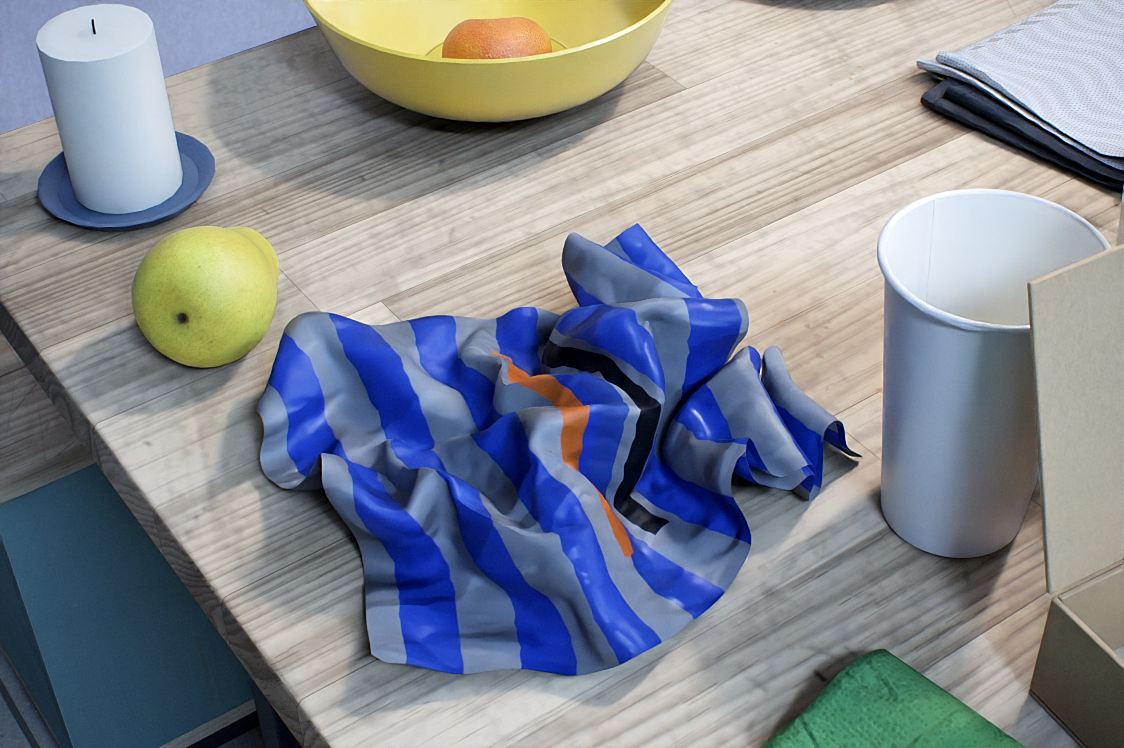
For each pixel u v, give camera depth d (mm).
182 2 1557
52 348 831
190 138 954
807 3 1074
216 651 1450
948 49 1028
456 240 891
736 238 888
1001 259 694
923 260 691
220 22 1592
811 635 684
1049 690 645
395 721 656
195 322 779
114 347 830
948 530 702
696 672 671
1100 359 598
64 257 887
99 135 876
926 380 651
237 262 783
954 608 693
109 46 858
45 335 838
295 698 667
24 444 1221
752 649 679
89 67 850
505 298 853
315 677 673
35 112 1529
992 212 683
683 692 663
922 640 681
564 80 906
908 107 980
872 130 962
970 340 625
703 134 963
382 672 674
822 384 799
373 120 981
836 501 741
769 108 982
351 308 850
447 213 910
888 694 637
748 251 879
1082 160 919
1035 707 655
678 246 883
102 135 876
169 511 744
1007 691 661
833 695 640
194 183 929
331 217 909
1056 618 625
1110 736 620
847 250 878
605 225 899
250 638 691
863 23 1054
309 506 745
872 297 848
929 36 1040
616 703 660
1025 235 684
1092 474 614
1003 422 653
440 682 670
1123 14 1028
